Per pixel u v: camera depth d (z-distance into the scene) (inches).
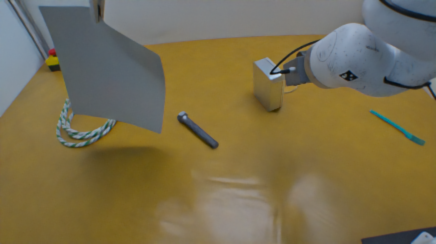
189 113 25.98
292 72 14.85
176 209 18.50
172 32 36.25
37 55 35.03
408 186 18.31
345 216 17.15
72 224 17.64
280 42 35.87
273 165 20.90
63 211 18.44
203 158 21.83
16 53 30.60
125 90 18.23
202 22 35.35
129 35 36.01
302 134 23.14
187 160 21.75
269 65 23.36
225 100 27.13
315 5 33.81
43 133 24.99
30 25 31.61
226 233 16.99
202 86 29.11
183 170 21.03
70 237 16.89
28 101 29.38
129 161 21.92
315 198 18.44
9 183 20.44
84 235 17.02
